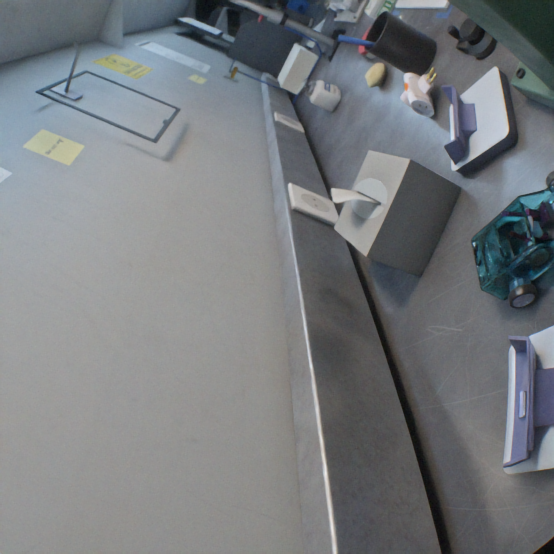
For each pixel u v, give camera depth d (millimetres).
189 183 629
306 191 678
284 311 445
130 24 1550
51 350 266
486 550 163
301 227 570
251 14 12795
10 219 364
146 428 247
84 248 389
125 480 201
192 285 421
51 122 590
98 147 593
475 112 422
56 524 148
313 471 241
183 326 362
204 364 331
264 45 2129
